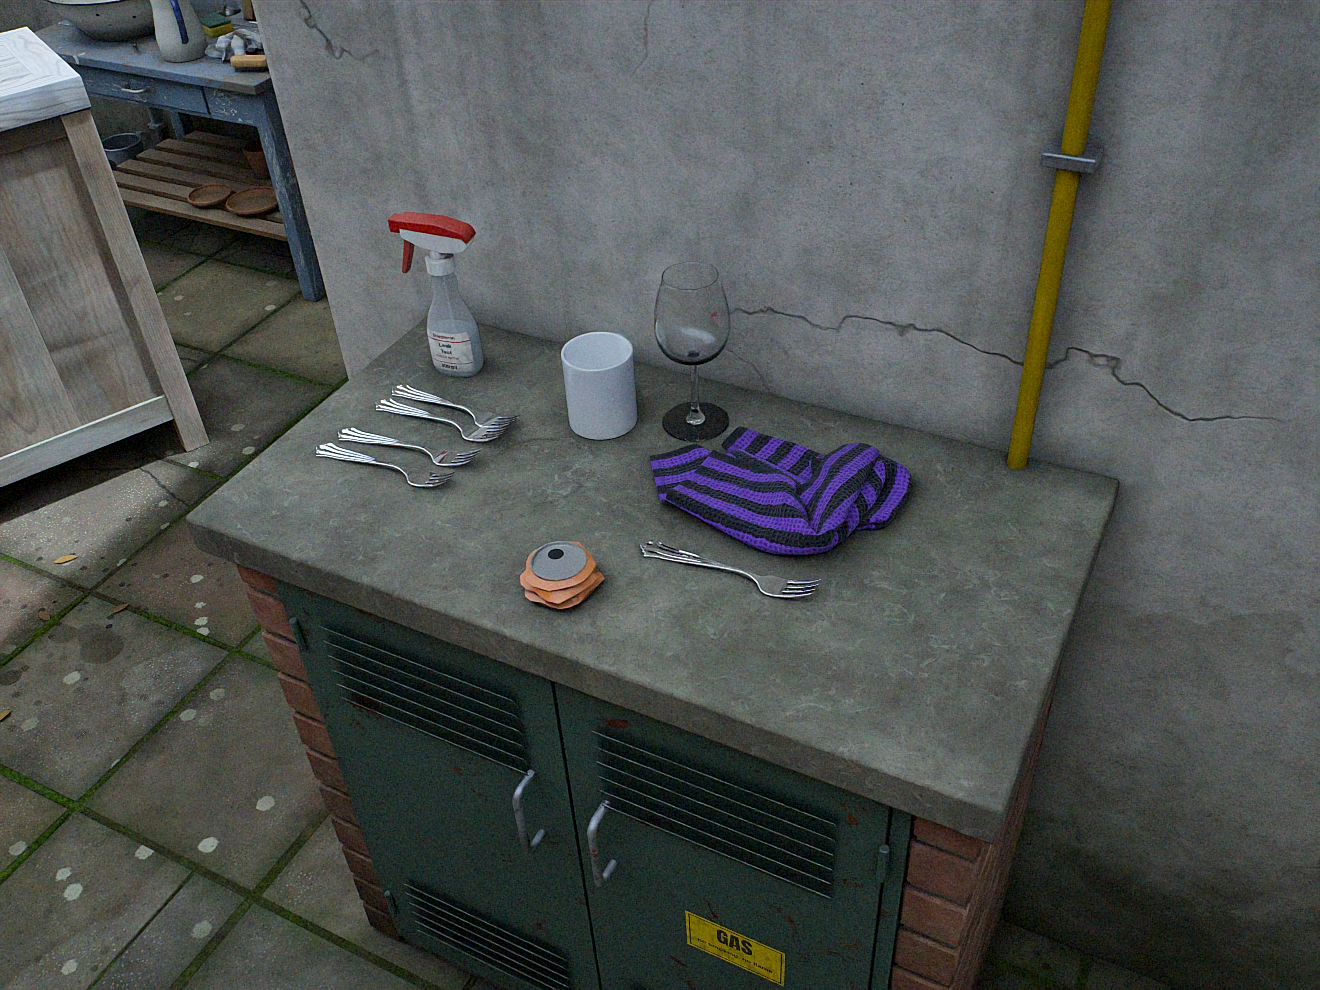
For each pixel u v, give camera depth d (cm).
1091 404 124.0
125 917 191.3
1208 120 102.7
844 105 117.2
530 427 139.9
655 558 121.6
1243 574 127.5
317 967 182.9
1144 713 145.4
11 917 192.4
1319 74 96.8
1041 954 178.3
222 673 230.6
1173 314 114.2
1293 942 156.7
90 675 232.1
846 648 110.9
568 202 140.1
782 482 123.8
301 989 180.4
